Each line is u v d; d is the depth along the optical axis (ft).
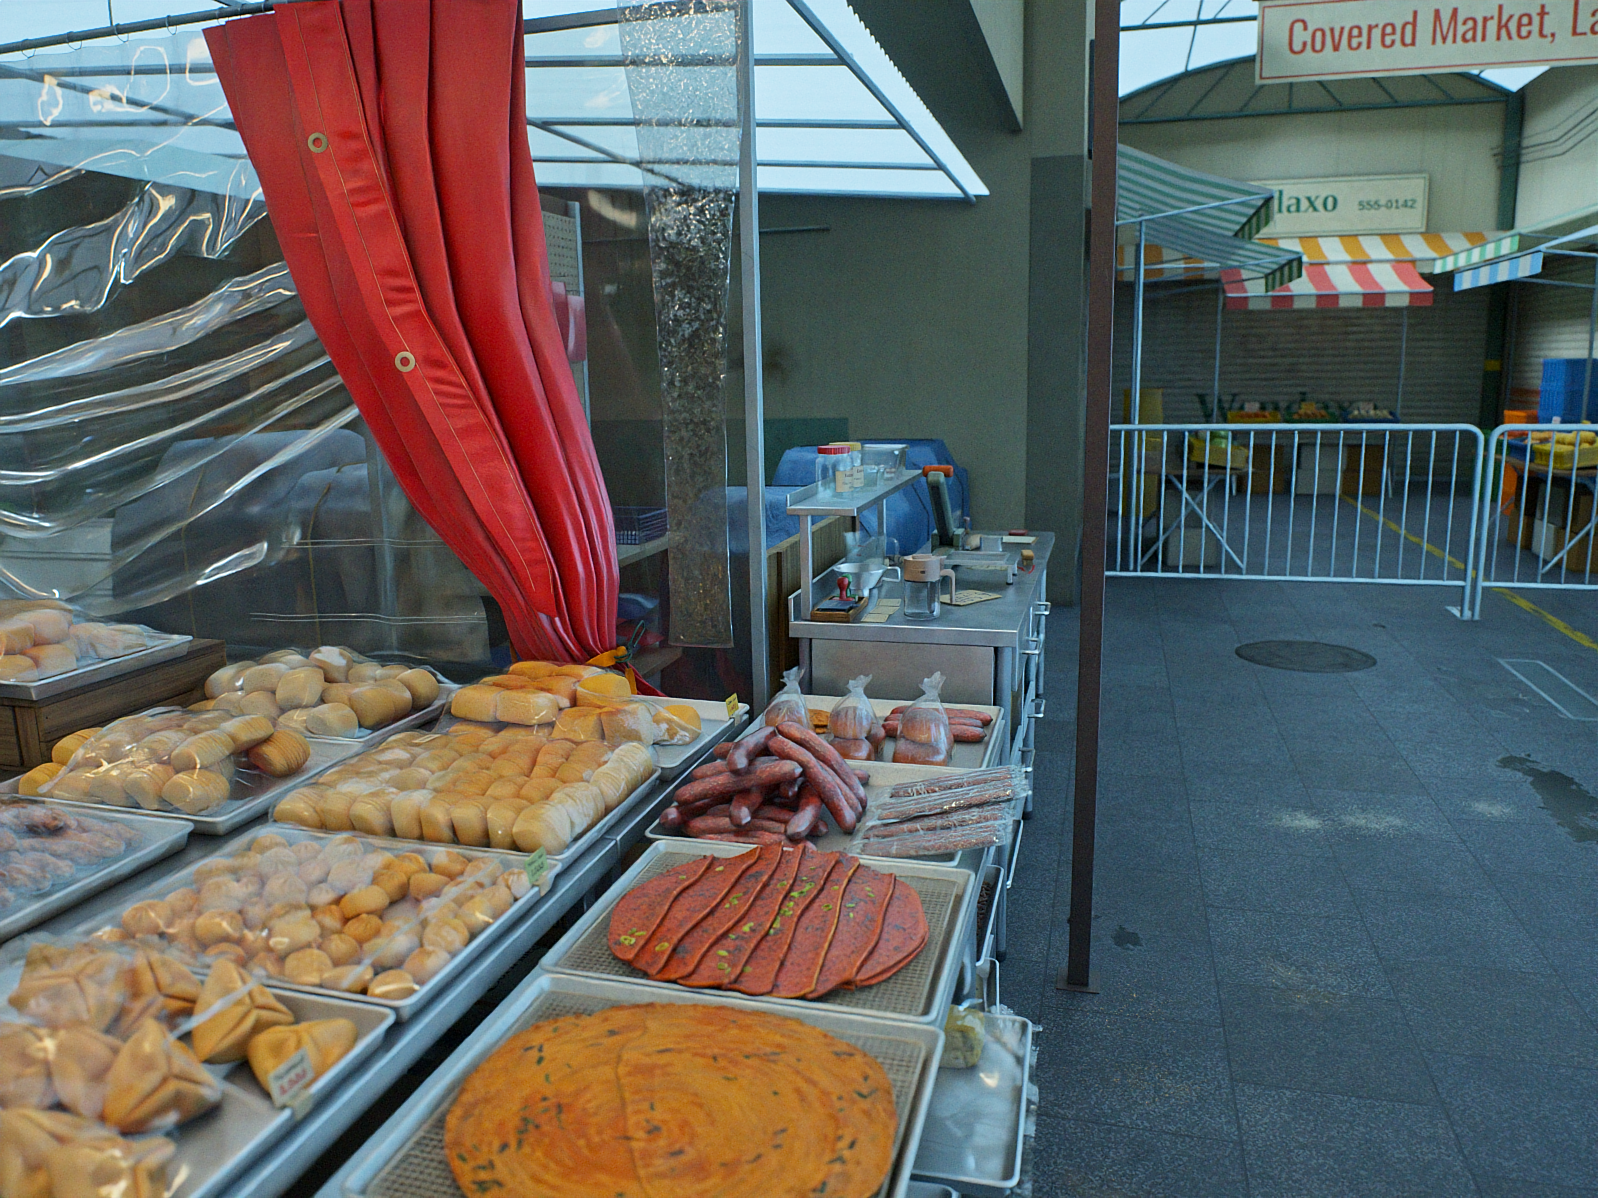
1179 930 9.589
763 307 23.143
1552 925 9.448
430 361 8.404
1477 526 32.203
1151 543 30.292
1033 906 10.094
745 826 6.117
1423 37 22.286
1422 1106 7.192
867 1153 3.646
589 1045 4.272
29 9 11.671
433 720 8.261
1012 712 10.320
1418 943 9.239
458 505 8.692
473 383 8.423
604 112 15.833
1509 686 16.425
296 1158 3.671
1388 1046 7.851
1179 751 14.033
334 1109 3.858
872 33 21.507
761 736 6.783
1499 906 9.816
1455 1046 7.817
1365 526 32.613
